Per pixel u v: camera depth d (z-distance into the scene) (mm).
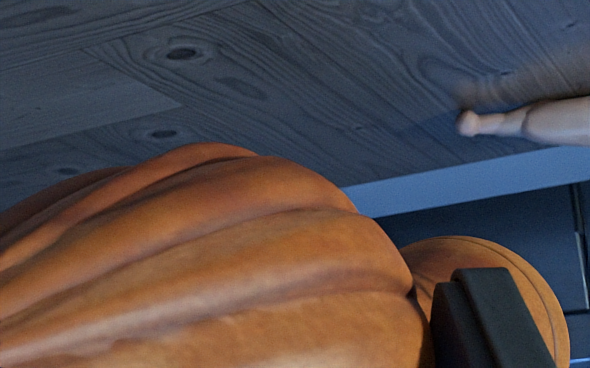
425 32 446
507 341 99
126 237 86
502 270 109
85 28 422
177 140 562
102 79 474
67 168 598
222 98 506
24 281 79
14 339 76
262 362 85
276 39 443
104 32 427
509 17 437
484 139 593
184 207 91
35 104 499
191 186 94
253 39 442
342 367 91
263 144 577
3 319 77
